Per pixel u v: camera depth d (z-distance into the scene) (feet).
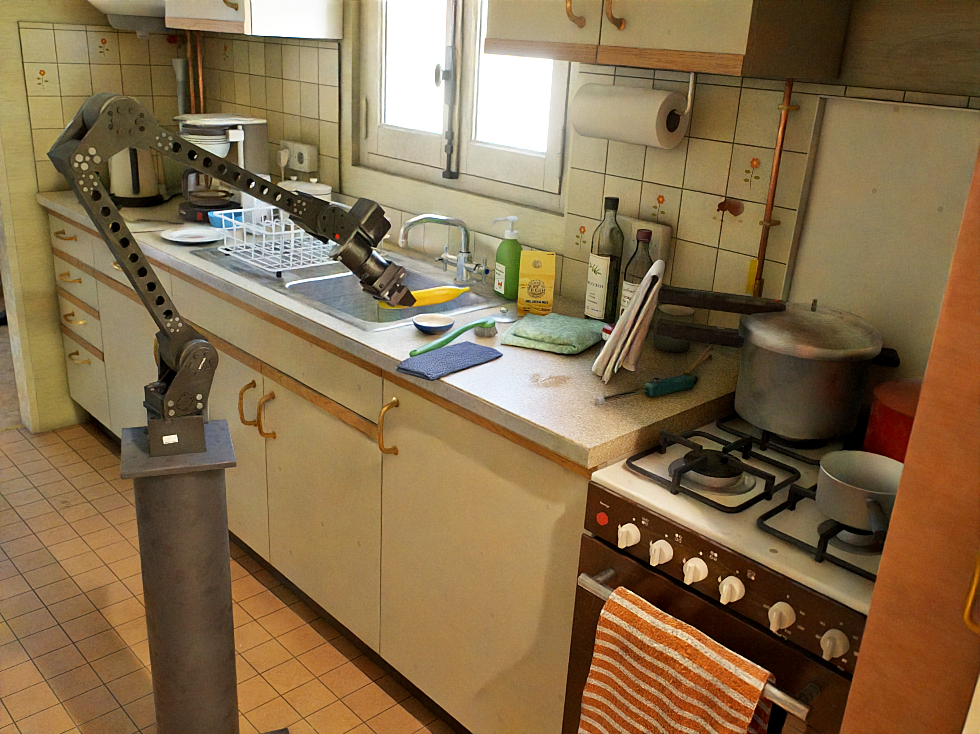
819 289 5.540
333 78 9.060
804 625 3.972
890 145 5.086
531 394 5.393
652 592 4.577
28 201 10.337
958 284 2.867
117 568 8.570
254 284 7.285
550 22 5.569
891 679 3.320
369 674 7.371
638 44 5.135
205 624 5.193
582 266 7.151
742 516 4.419
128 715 6.790
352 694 7.140
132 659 7.379
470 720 6.252
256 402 7.627
